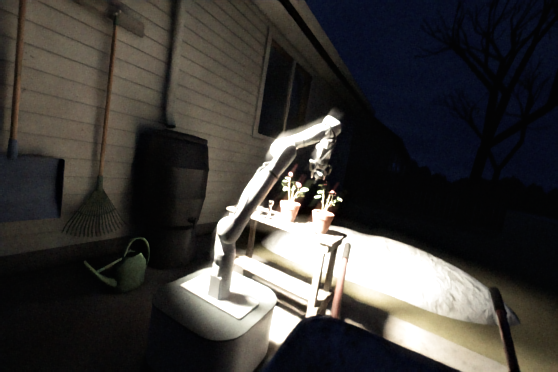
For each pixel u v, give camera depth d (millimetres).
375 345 596
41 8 1377
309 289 1534
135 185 2005
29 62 1373
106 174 1806
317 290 1376
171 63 1996
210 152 2620
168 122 2013
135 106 1894
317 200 5590
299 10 2853
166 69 2048
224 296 1091
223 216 2981
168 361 941
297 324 575
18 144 1396
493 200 7756
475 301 2074
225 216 3011
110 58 1629
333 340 618
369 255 2452
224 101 2651
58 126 1530
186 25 2122
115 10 1601
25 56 1357
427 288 2119
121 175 1896
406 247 2610
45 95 1457
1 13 1261
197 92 2350
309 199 5166
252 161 3266
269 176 1077
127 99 1839
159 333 963
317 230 1462
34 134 1448
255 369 1074
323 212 1549
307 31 3253
